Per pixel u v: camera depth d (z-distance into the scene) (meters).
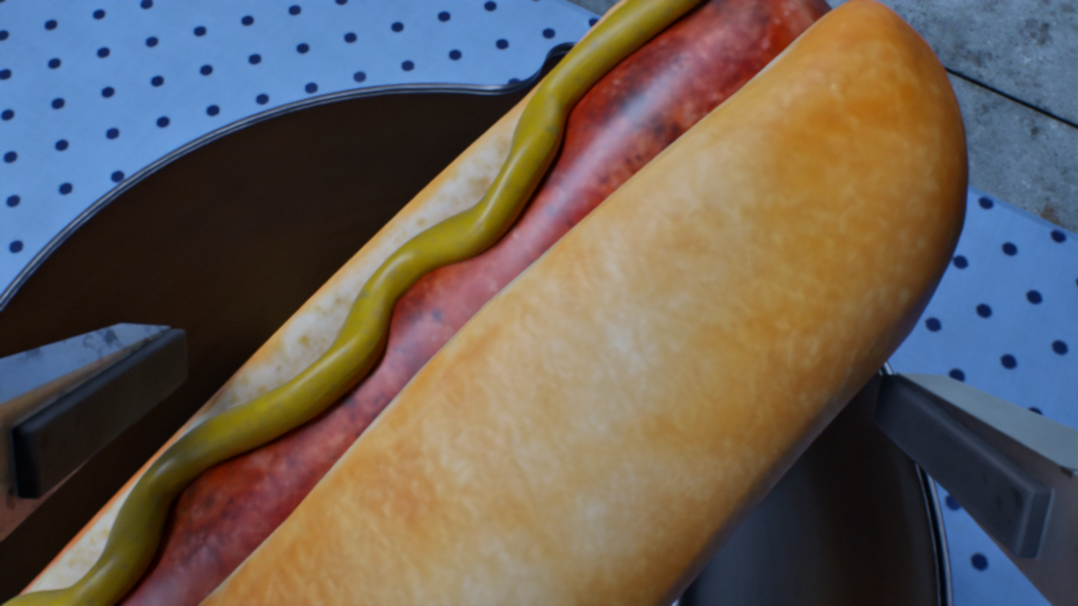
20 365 0.080
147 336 0.095
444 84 0.317
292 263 0.380
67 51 0.590
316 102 0.312
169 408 0.374
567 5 0.601
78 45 0.592
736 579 0.394
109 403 0.083
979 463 0.080
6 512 0.070
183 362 0.101
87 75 0.583
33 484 0.071
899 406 0.097
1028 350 0.511
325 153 0.336
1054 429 0.082
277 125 0.313
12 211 0.547
